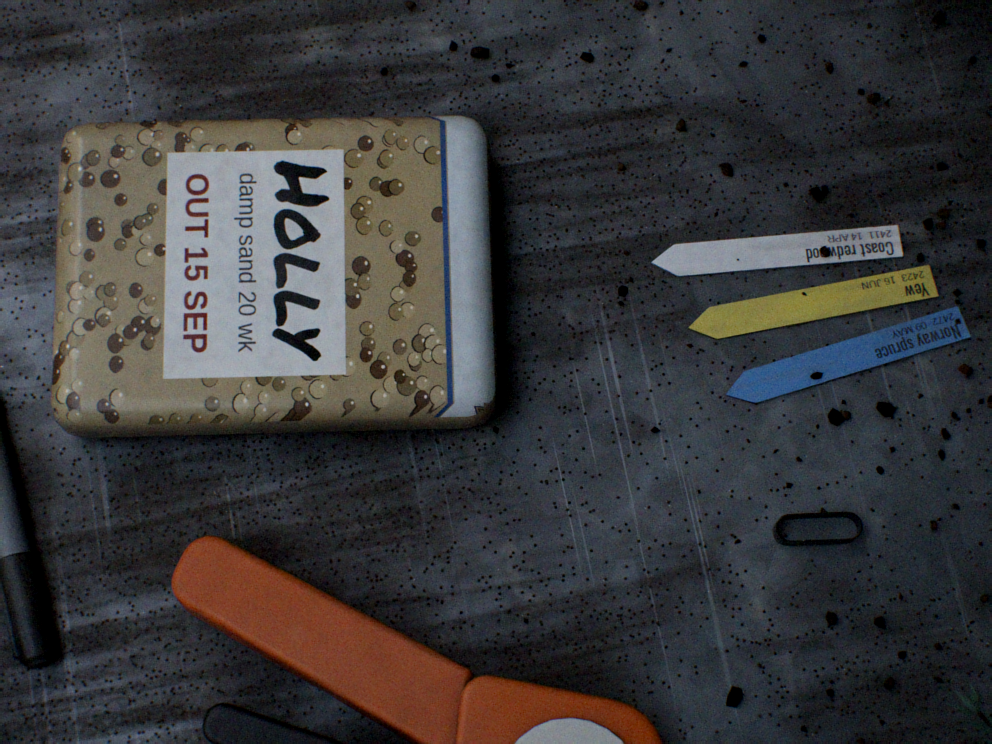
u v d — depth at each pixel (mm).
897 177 867
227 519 808
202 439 818
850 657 799
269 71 872
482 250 816
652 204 859
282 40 878
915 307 848
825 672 797
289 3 883
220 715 750
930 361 840
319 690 787
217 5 882
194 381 791
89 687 785
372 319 801
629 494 817
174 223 812
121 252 807
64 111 863
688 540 812
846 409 832
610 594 804
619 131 869
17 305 834
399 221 815
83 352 793
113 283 803
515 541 809
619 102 873
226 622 756
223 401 789
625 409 829
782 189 863
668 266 848
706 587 806
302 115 866
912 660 799
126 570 800
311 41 878
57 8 879
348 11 883
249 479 814
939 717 792
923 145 872
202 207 814
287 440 820
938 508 820
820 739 788
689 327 839
